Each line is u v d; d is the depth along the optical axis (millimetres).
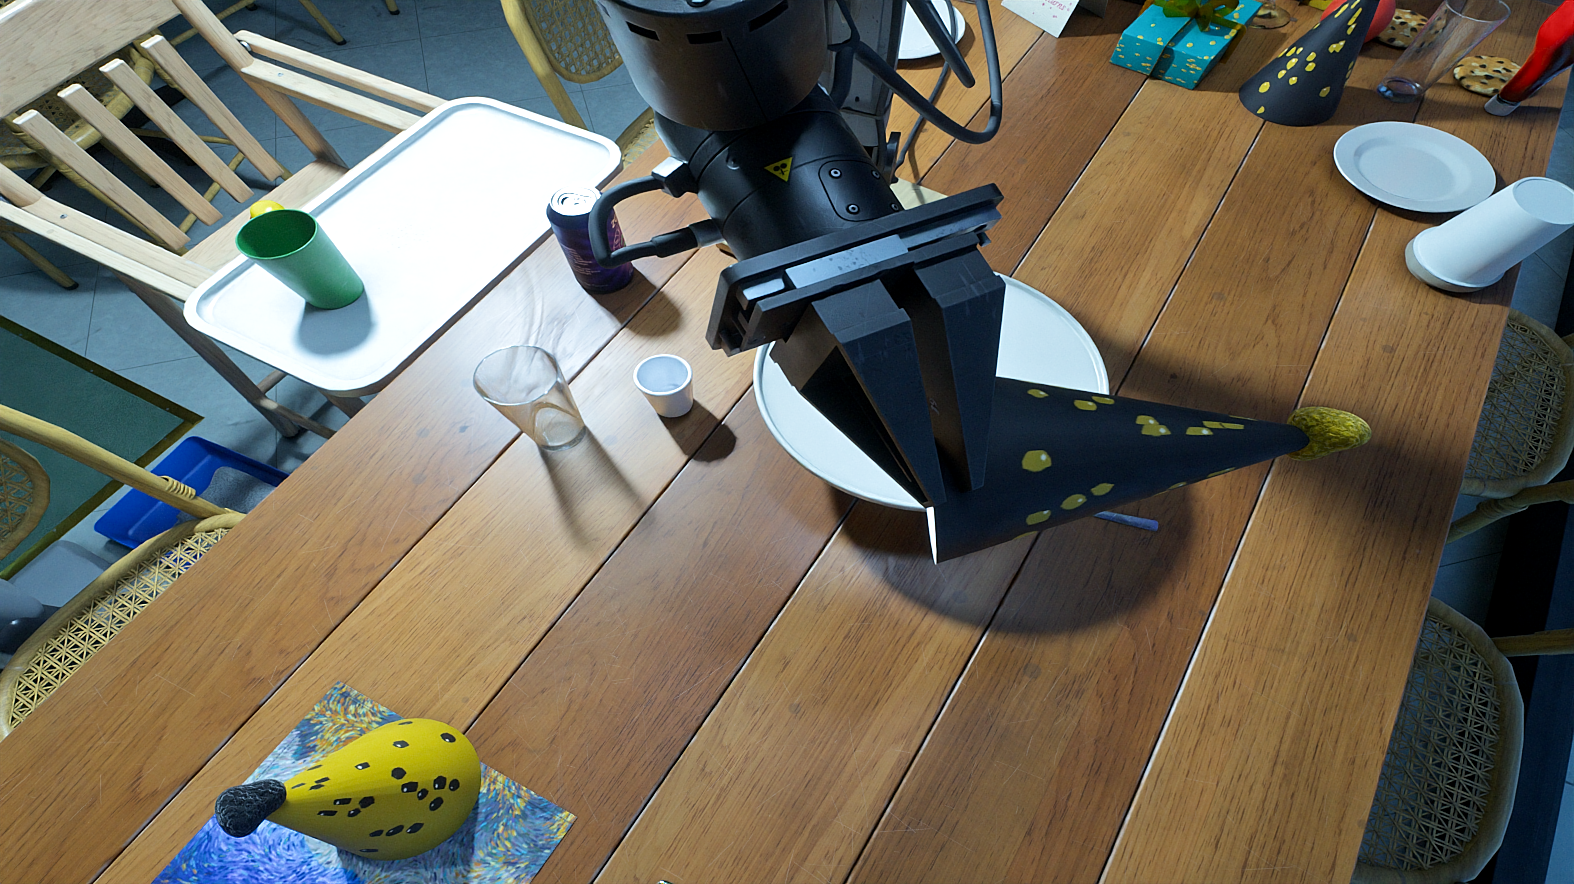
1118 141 864
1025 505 304
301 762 552
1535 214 659
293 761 552
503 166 870
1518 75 837
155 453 1503
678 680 579
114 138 906
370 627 600
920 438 260
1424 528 635
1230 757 550
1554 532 1299
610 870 518
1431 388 701
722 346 288
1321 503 646
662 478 662
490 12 2202
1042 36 958
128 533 1416
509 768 550
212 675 583
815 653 589
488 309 753
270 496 656
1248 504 647
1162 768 547
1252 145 863
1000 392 311
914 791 541
